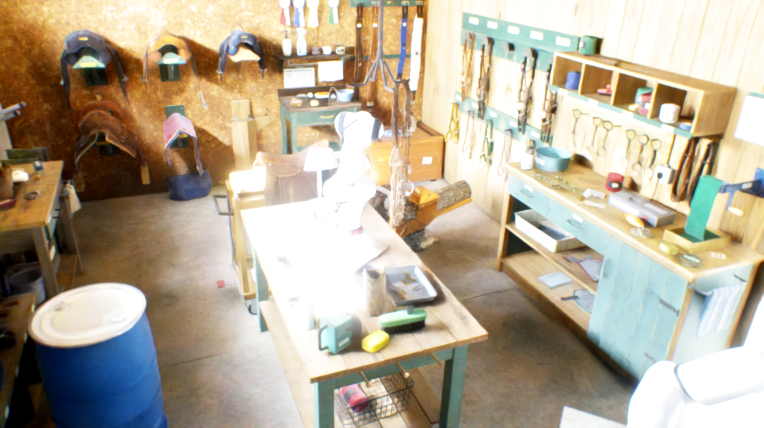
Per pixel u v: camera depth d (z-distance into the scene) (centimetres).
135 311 247.4
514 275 411.2
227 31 508.2
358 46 550.7
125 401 244.2
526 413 296.0
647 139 333.9
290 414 291.7
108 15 468.3
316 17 530.4
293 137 521.3
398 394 257.0
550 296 375.1
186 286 397.6
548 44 406.1
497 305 385.1
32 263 351.5
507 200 400.9
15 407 270.6
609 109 330.9
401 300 242.5
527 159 376.9
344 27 546.9
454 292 398.4
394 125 231.2
